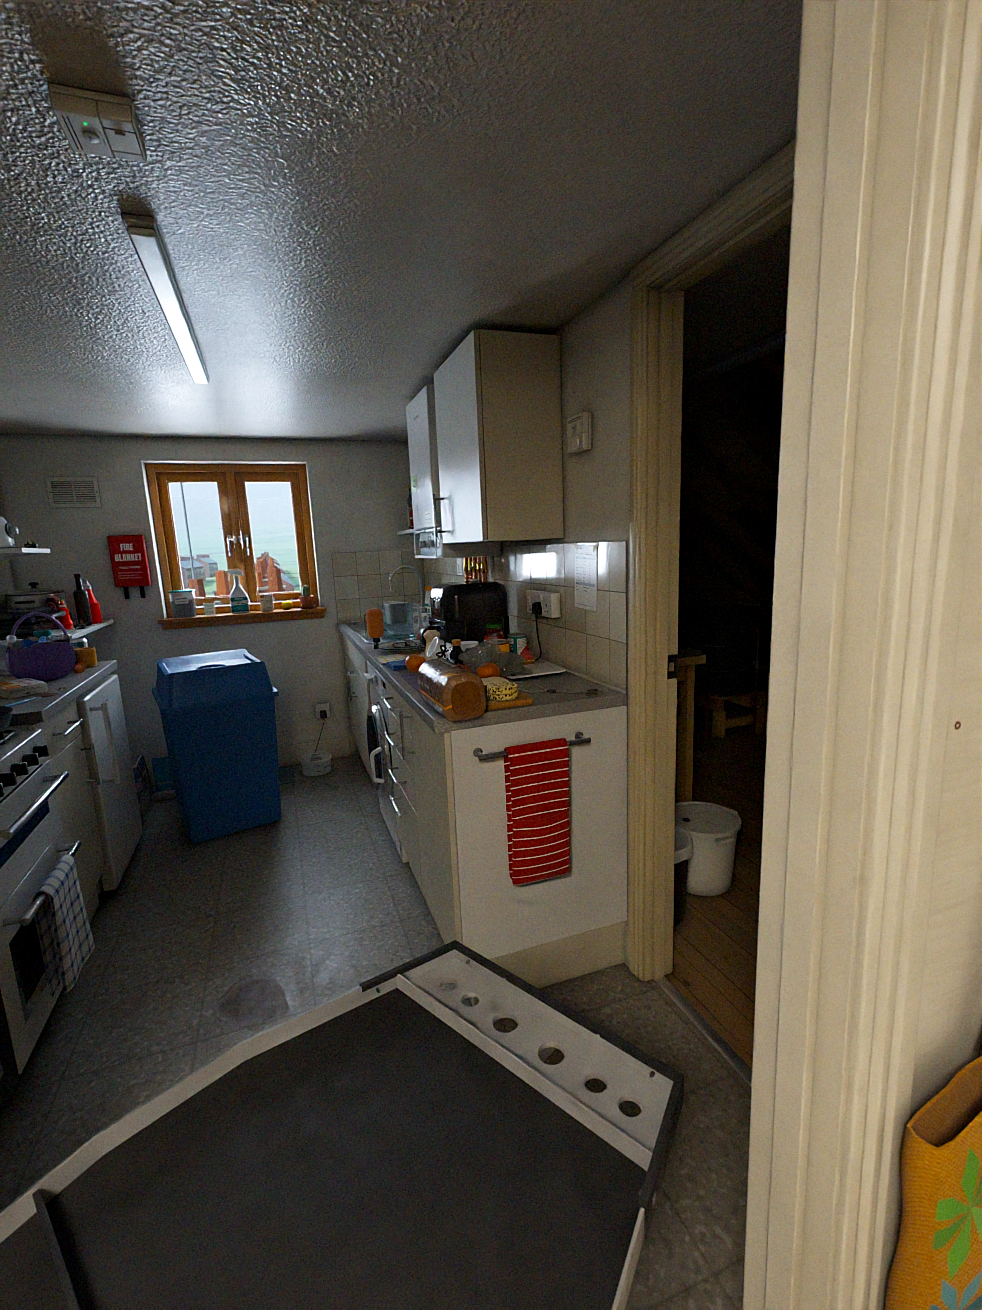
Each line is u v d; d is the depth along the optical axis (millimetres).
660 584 1657
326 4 775
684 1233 1205
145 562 3470
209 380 2340
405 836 2404
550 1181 614
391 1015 840
